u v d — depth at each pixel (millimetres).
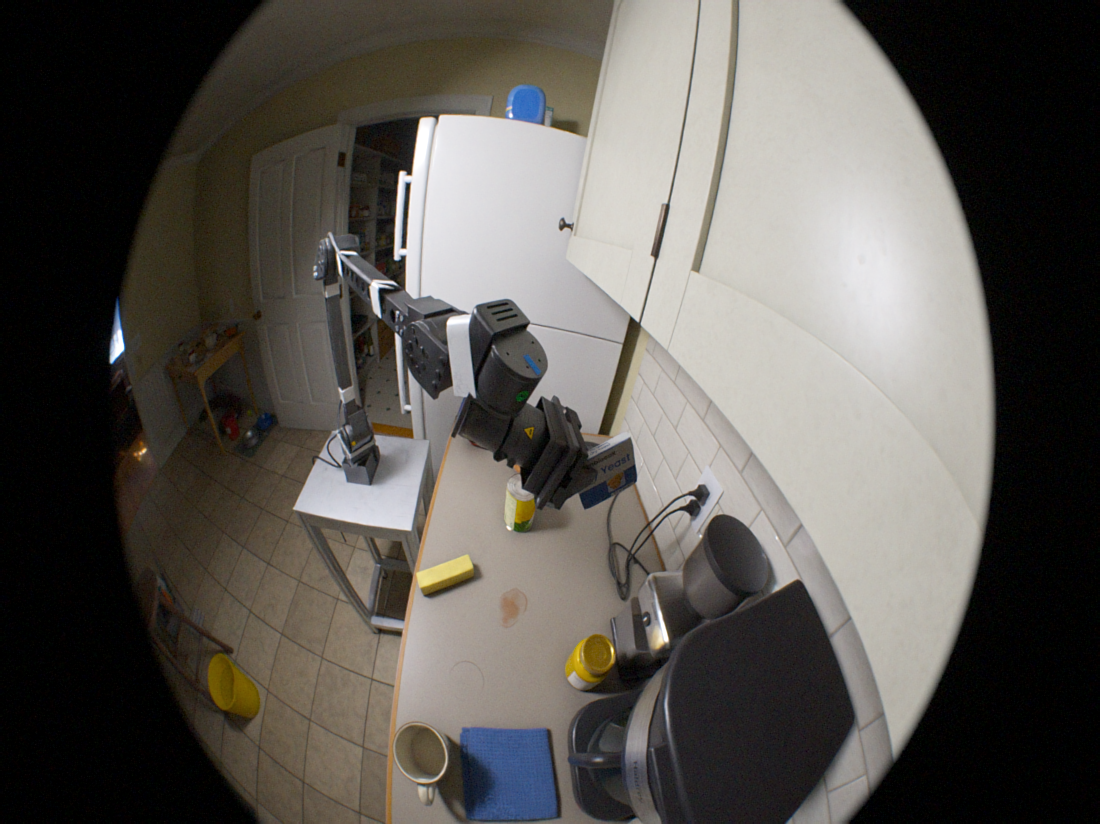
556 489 280
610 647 359
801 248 80
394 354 3037
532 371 216
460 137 532
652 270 228
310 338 1428
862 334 52
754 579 258
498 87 995
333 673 705
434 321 257
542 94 517
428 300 290
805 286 81
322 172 950
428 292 733
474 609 456
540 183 625
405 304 269
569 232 698
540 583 532
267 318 1199
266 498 1139
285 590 841
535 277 753
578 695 367
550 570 560
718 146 122
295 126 717
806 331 79
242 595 630
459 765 235
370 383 2472
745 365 118
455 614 437
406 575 1249
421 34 680
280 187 835
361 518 580
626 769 129
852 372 55
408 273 695
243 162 600
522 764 254
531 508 590
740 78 85
